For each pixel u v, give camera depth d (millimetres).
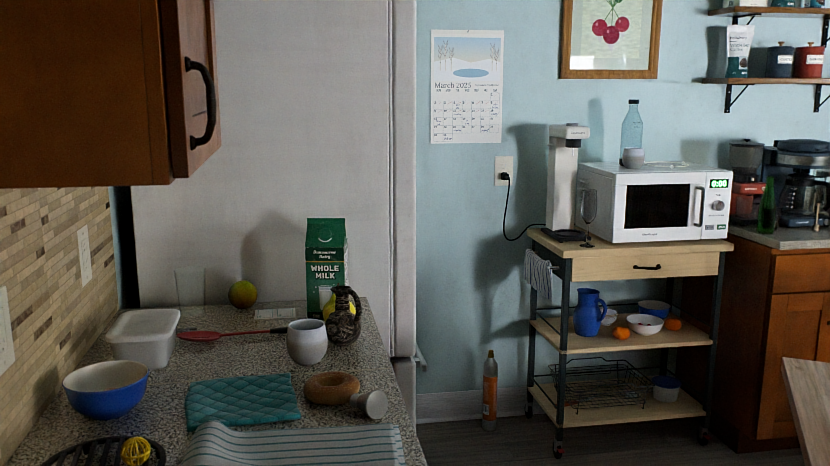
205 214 1843
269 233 1882
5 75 803
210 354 1521
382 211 1923
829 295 2711
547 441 3004
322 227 1731
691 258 2764
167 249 1845
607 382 3207
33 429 1193
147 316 1527
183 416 1240
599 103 3022
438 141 2928
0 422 1072
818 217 2850
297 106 1828
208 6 1180
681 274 2771
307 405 1282
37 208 1260
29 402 1190
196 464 1028
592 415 2890
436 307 3084
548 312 3181
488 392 3048
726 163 3183
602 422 2848
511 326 3164
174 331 1533
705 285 3085
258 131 1823
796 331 2728
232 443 1122
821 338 2745
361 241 1930
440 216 3003
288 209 1878
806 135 3223
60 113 821
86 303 1543
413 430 1191
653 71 3013
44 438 1163
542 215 3081
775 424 2791
